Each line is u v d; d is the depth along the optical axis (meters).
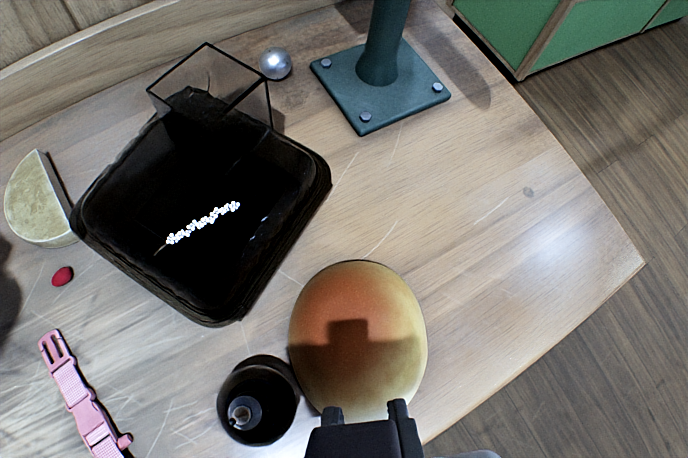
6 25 0.334
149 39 0.450
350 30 0.548
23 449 0.319
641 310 1.385
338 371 0.325
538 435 1.191
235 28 0.512
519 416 1.209
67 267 0.382
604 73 1.840
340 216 0.443
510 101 0.531
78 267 0.392
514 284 0.434
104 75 0.456
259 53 0.517
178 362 0.371
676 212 1.575
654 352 1.328
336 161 0.467
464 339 0.407
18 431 0.325
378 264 0.392
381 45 0.441
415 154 0.482
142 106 0.471
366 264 0.381
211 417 0.356
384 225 0.444
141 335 0.376
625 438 1.203
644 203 1.568
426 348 0.367
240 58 0.511
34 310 0.370
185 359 0.373
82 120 0.456
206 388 0.366
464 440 1.170
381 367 0.324
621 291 1.405
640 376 1.290
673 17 1.993
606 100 1.766
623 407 1.243
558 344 1.308
